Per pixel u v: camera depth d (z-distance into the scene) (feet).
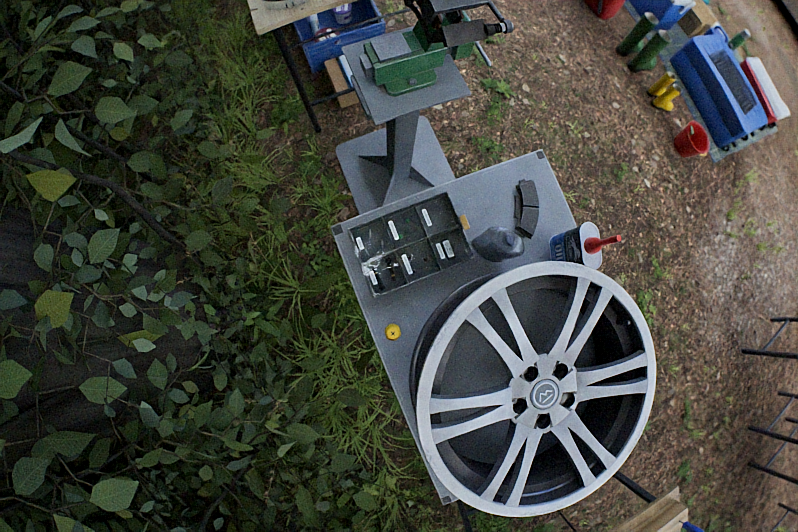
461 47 2.407
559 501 1.890
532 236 2.862
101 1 1.931
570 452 1.974
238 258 3.905
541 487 2.059
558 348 2.087
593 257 2.306
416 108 2.630
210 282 3.911
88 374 1.969
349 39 5.488
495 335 2.034
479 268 2.836
